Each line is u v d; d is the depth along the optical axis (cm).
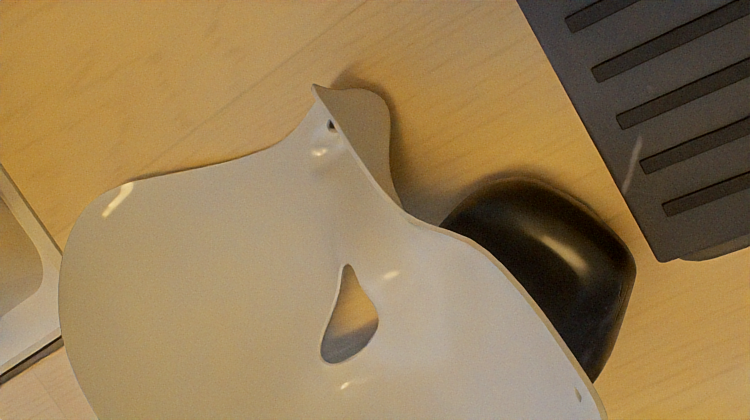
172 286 27.4
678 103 18.2
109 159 28.6
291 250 26.2
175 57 26.3
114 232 27.4
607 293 21.4
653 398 24.6
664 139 18.8
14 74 28.8
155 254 27.4
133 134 27.9
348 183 23.9
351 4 23.7
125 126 27.9
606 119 18.9
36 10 27.6
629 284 21.6
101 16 26.7
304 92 25.1
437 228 20.1
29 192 30.4
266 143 26.2
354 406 24.8
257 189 26.5
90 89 27.9
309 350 25.4
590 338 22.0
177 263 27.4
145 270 27.4
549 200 21.5
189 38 25.9
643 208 19.9
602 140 19.2
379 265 22.1
